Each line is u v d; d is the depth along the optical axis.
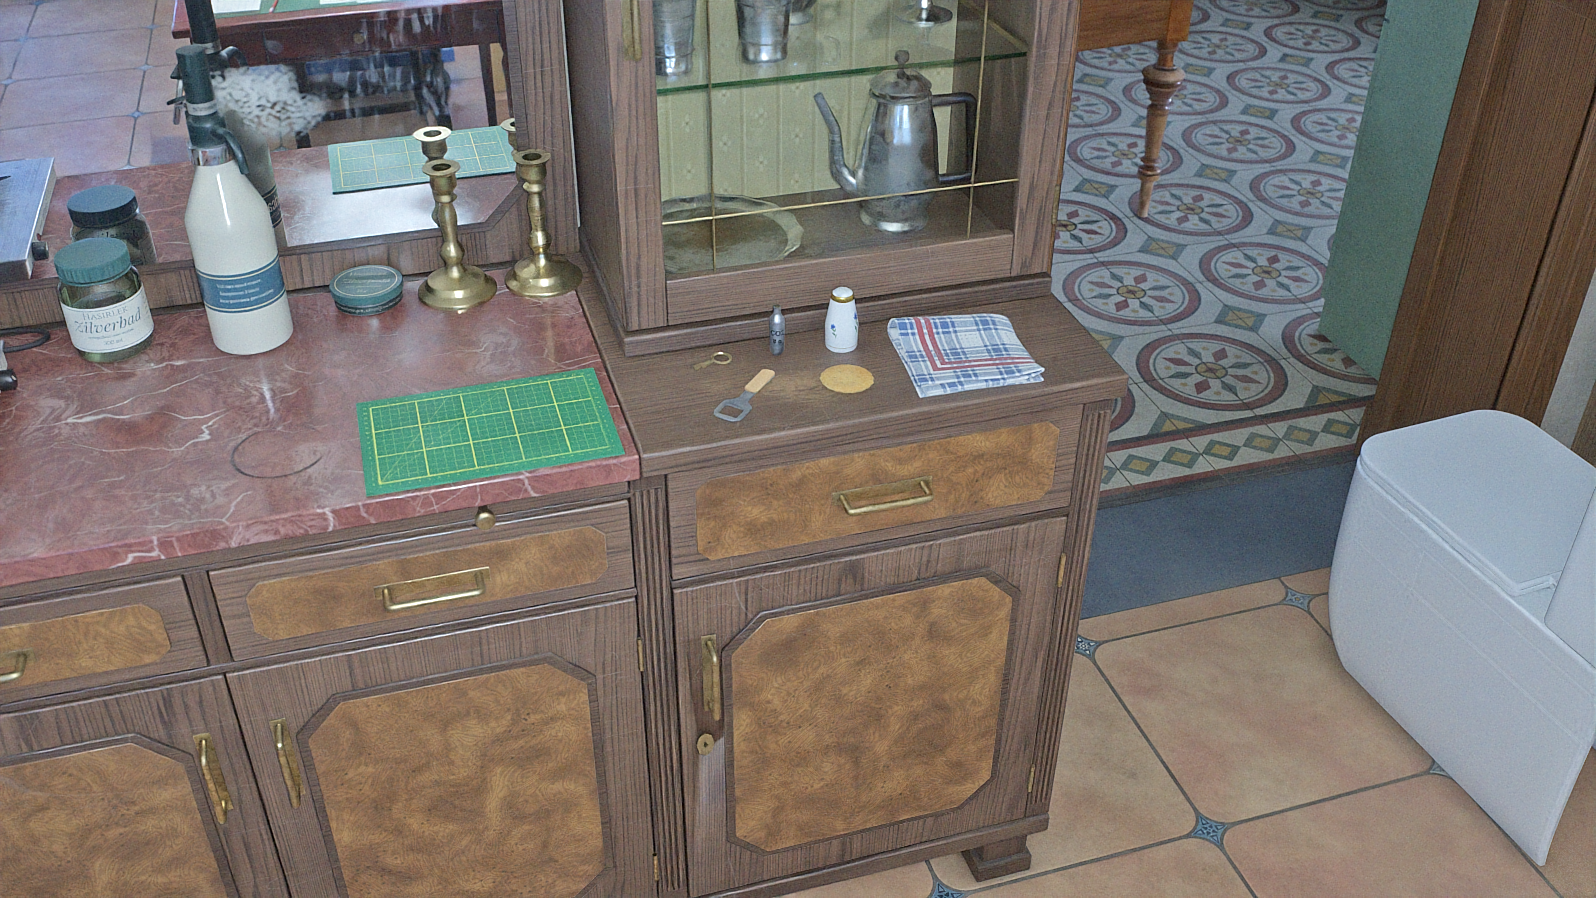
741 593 1.746
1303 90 4.964
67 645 1.505
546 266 1.867
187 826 1.684
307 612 1.572
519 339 1.770
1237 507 3.012
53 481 1.522
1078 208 4.173
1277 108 4.825
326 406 1.645
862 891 2.208
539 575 1.638
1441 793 2.374
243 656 1.582
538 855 1.884
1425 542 2.324
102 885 1.695
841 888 2.212
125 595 1.496
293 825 1.738
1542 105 2.492
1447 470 2.403
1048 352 1.756
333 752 1.687
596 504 1.616
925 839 2.113
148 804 1.649
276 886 1.785
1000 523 1.813
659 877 1.991
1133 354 3.511
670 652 1.767
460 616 1.640
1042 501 1.810
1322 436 3.230
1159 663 2.626
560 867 1.909
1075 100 4.857
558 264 1.876
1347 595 2.539
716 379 1.699
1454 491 2.355
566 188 1.902
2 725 1.538
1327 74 5.096
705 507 1.655
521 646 1.690
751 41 1.662
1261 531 2.946
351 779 1.718
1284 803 2.356
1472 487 2.365
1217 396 3.361
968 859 2.238
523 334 1.779
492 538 1.595
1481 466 2.414
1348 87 4.995
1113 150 4.518
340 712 1.658
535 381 1.686
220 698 1.604
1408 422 2.978
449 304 1.825
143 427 1.607
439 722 1.710
